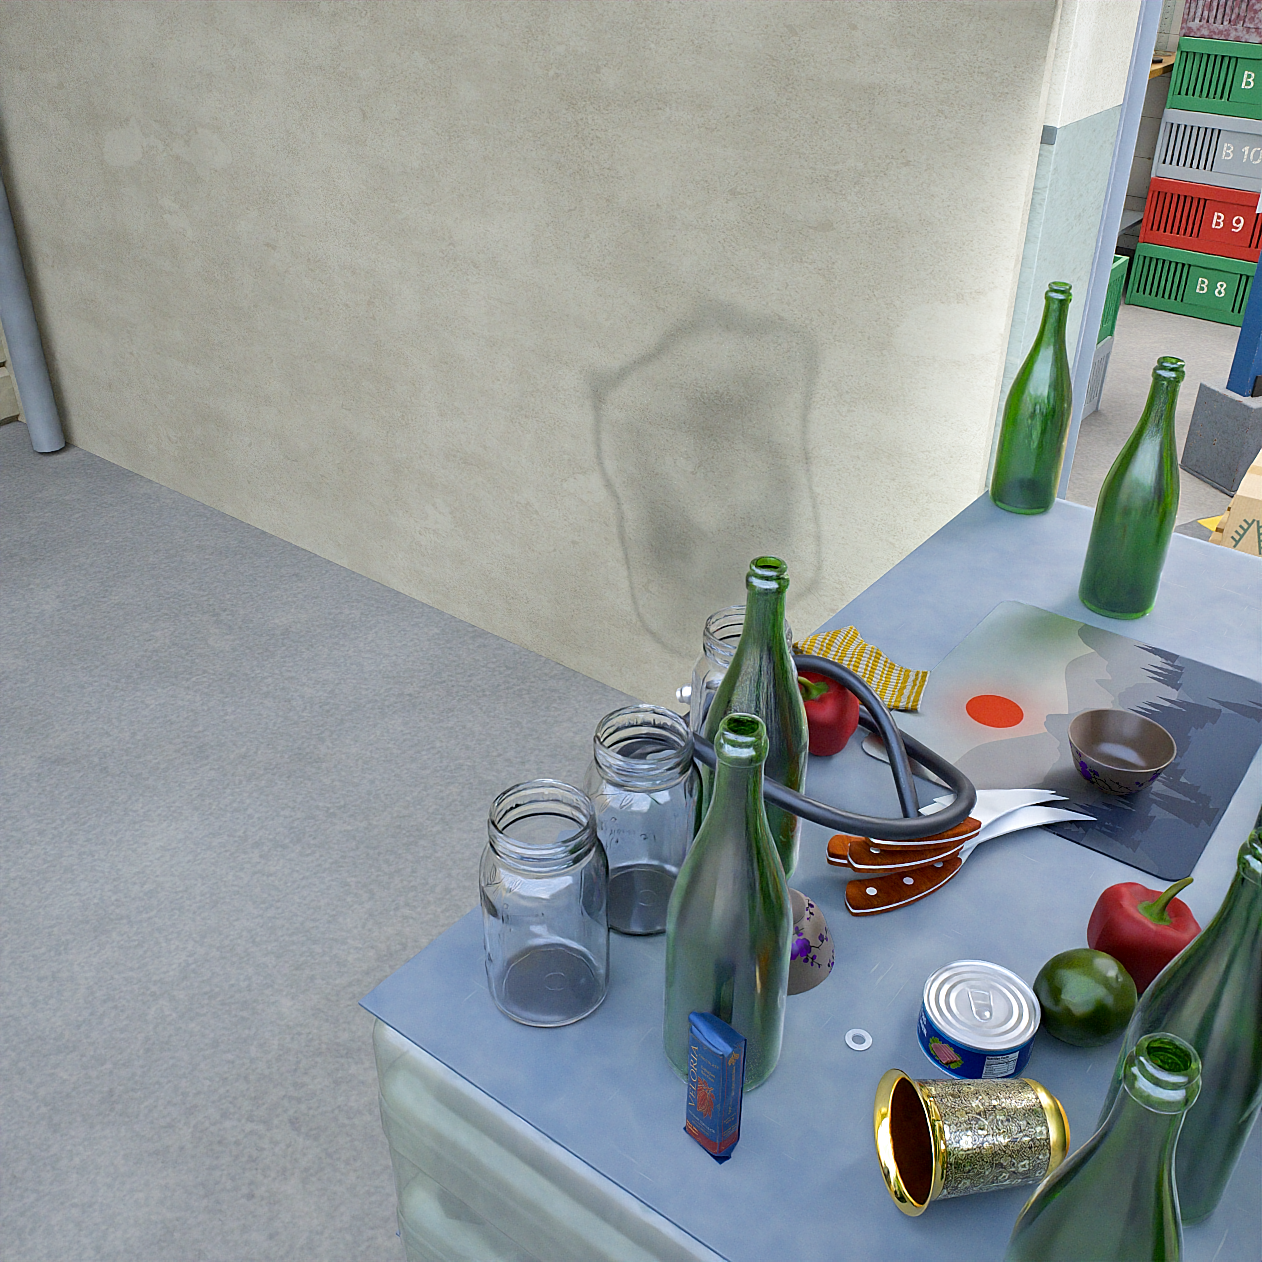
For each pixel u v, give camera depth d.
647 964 1.022
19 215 3.368
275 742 2.512
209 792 2.380
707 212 2.046
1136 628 1.458
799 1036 0.961
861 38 1.769
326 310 2.741
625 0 1.973
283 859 2.227
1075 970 0.924
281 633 2.851
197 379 3.164
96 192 3.097
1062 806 1.186
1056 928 1.057
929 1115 0.804
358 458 2.891
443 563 2.859
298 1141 1.745
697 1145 0.880
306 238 2.682
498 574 2.756
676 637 2.499
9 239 3.326
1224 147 4.460
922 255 1.851
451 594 2.889
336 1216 1.650
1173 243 4.702
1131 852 1.132
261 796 2.372
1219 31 4.317
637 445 2.351
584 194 2.183
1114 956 0.972
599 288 2.250
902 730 1.285
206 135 2.744
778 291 2.027
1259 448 3.426
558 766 2.454
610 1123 0.895
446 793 2.384
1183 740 1.273
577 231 2.226
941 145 1.764
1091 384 3.864
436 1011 0.979
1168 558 1.600
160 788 2.389
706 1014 0.837
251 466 3.177
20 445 3.715
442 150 2.341
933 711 1.313
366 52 2.354
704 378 2.191
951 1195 0.811
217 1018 1.926
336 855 2.237
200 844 2.258
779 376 2.094
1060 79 1.658
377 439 2.819
